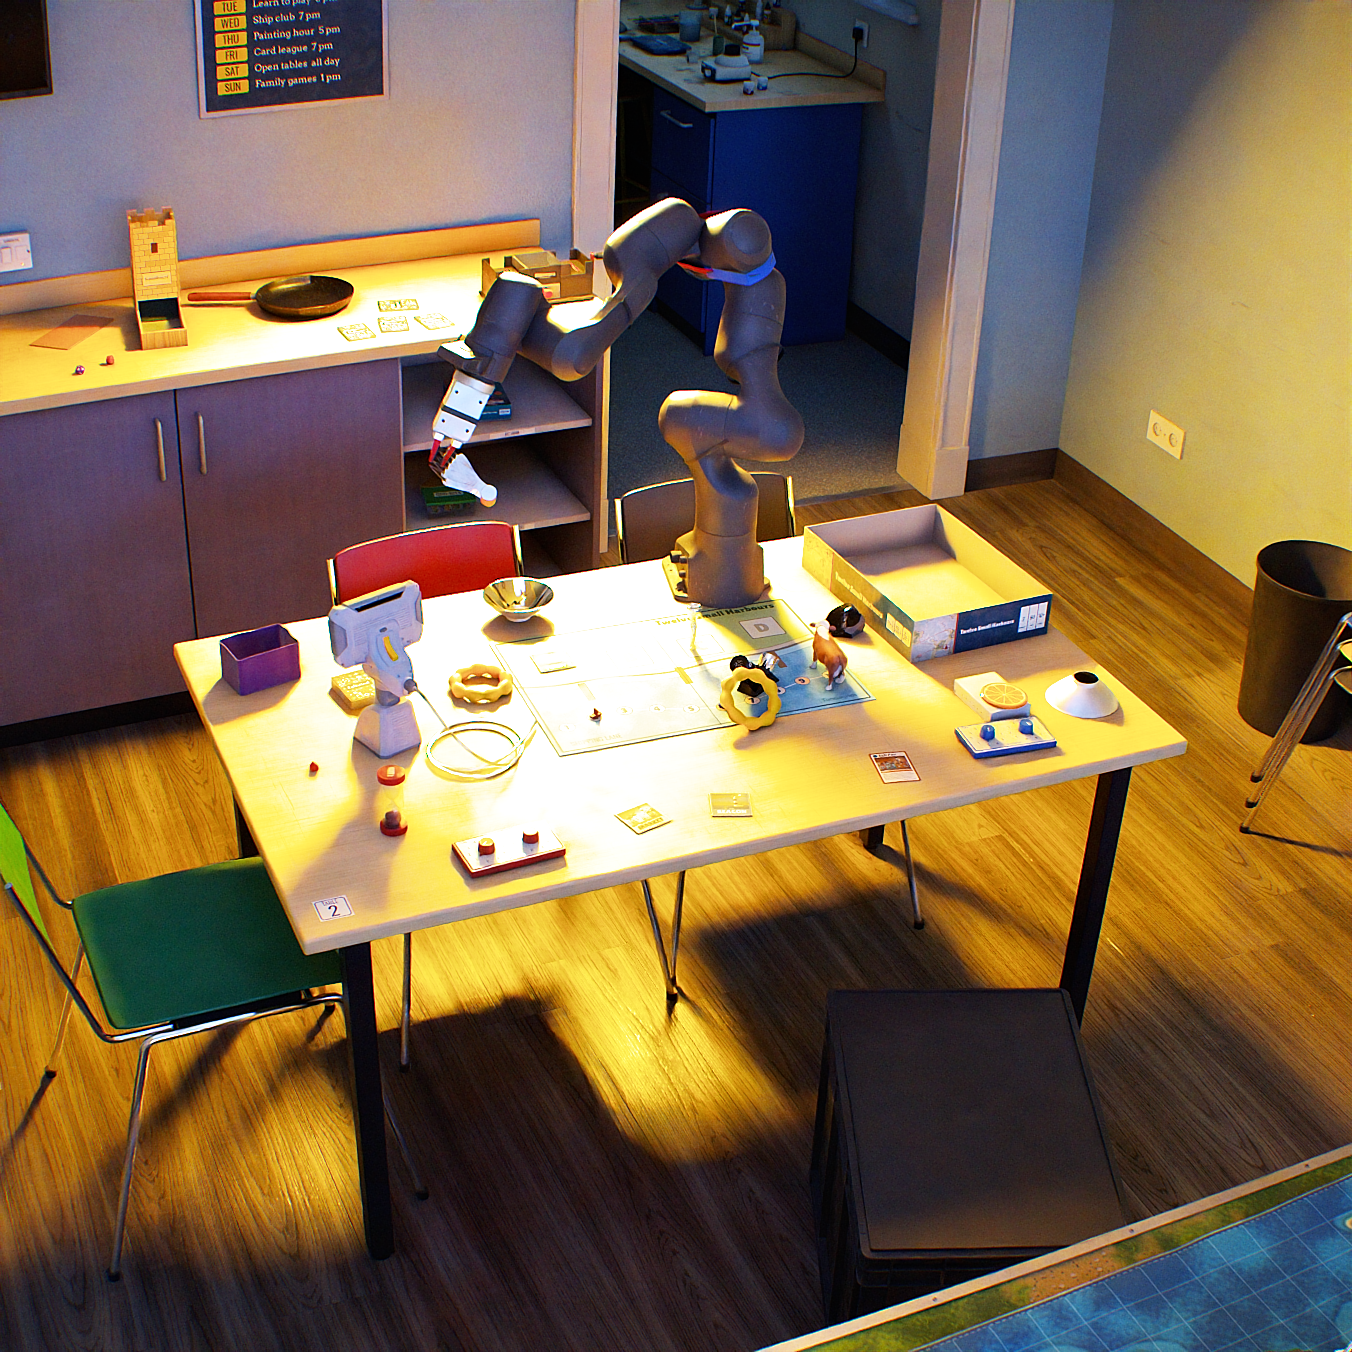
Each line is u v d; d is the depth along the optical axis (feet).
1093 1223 9.190
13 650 14.043
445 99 14.983
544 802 10.069
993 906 13.568
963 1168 9.482
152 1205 10.834
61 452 13.418
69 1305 10.163
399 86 14.772
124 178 14.250
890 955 13.072
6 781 14.298
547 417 15.209
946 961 13.041
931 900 13.599
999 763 10.559
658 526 13.068
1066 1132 9.717
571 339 10.593
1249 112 15.657
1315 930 13.466
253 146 14.544
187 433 13.754
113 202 14.312
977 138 17.071
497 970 12.764
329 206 15.061
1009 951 13.155
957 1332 6.617
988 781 10.408
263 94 14.309
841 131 21.020
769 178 20.975
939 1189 9.356
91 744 14.768
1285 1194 7.216
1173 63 16.403
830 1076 10.306
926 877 13.821
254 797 9.988
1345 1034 12.532
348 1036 9.758
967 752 10.637
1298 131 15.168
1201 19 15.919
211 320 14.283
